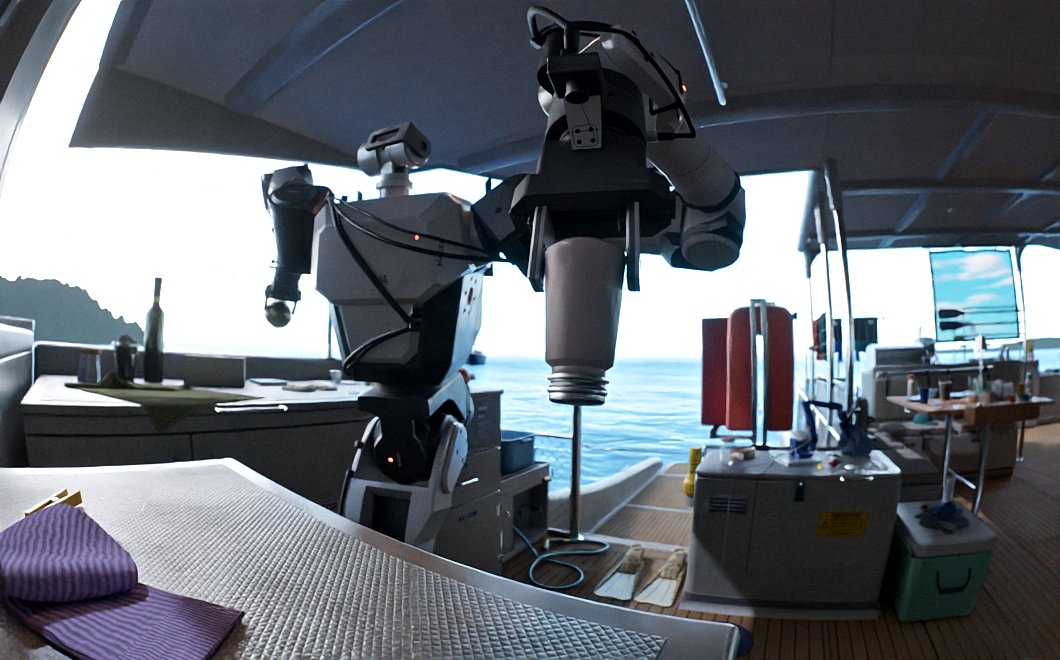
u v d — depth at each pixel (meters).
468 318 0.726
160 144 1.119
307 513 0.309
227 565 0.193
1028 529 1.182
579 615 0.193
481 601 0.204
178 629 0.113
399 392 0.688
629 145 0.316
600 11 1.051
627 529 4.231
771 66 1.202
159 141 1.113
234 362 1.120
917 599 0.992
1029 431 2.943
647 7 1.017
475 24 1.112
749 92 1.382
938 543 0.997
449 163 2.126
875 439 2.327
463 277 0.652
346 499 0.636
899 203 2.182
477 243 0.652
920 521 1.191
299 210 0.652
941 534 1.046
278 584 0.188
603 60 0.362
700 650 0.152
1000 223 2.086
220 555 0.203
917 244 2.972
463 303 0.678
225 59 1.067
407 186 0.665
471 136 1.847
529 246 0.678
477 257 0.607
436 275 0.601
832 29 0.949
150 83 1.028
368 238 0.602
